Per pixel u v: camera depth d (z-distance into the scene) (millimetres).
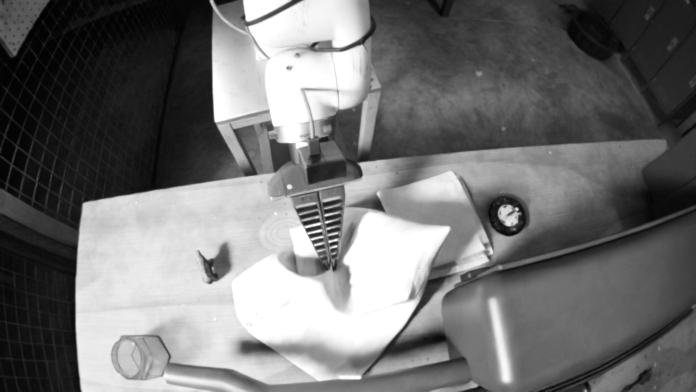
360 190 564
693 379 398
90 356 437
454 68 1670
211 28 1769
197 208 545
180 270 505
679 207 465
